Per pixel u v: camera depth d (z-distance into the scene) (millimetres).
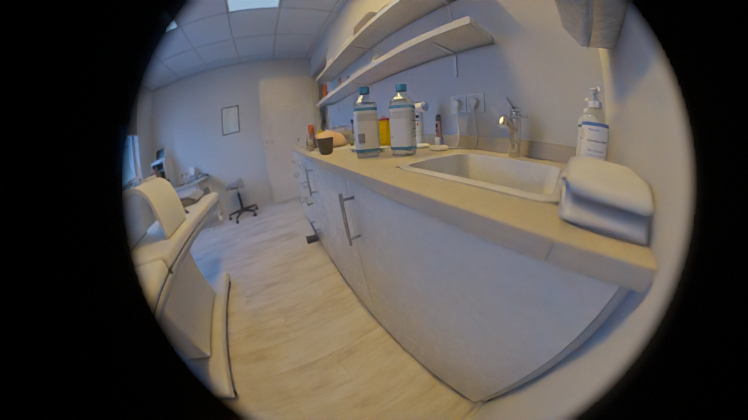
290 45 1819
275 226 1821
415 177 341
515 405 124
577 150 354
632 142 141
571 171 142
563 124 438
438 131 693
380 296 567
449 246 251
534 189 433
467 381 298
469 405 322
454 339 296
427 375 505
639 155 117
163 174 946
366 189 414
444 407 333
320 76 1530
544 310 144
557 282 132
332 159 637
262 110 2079
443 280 279
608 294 81
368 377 490
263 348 484
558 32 323
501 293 193
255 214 2032
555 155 470
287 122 2421
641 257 57
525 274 164
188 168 1380
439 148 687
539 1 307
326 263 1295
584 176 126
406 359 596
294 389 330
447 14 608
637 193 76
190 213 559
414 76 884
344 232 673
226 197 1982
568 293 121
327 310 863
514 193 227
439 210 235
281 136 2407
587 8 86
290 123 2461
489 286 207
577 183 128
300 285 1029
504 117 413
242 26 898
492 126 651
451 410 313
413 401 375
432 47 614
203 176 1623
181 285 295
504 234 169
